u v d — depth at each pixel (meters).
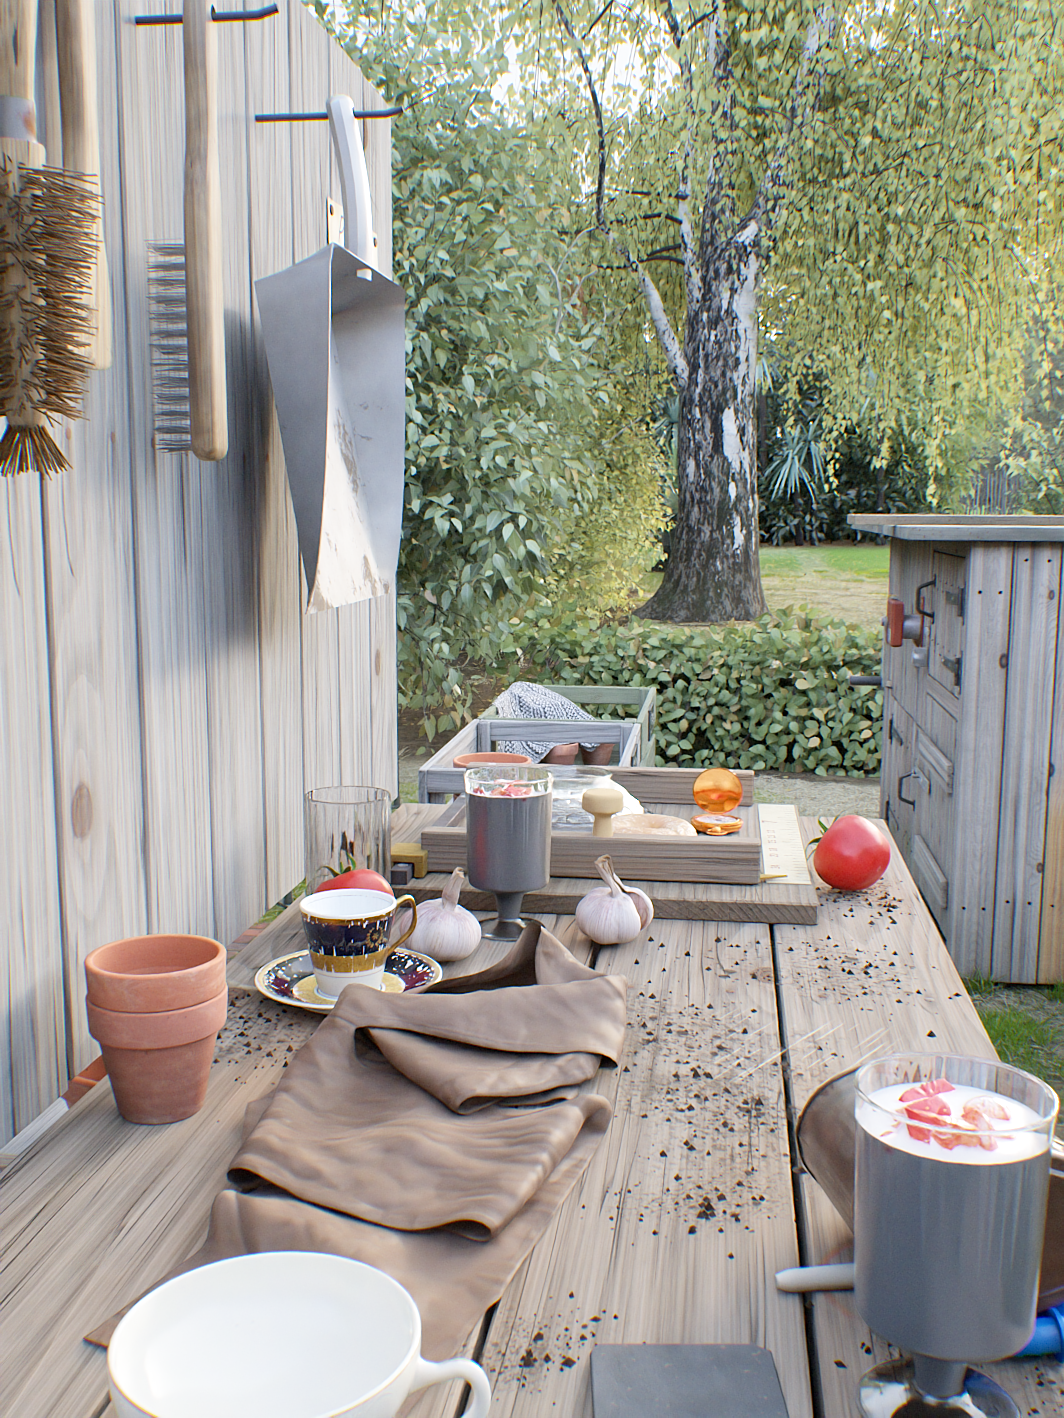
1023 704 3.145
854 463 24.564
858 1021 0.877
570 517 10.044
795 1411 0.498
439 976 0.908
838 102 11.679
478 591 6.252
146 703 0.847
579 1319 0.554
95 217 0.614
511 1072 0.751
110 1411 0.497
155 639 0.858
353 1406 0.402
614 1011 0.817
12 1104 0.698
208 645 0.948
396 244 6.592
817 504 23.964
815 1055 0.822
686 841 1.123
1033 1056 2.830
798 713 5.845
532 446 6.567
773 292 13.342
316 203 1.166
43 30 0.700
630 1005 0.903
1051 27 9.990
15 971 0.696
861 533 23.781
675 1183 0.666
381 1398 0.410
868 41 9.322
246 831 1.032
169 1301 0.464
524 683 2.703
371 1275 0.473
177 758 0.897
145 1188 0.659
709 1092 0.770
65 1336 0.541
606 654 5.933
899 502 23.293
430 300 6.101
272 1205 0.608
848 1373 0.520
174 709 0.891
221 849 0.981
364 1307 0.474
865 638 5.819
